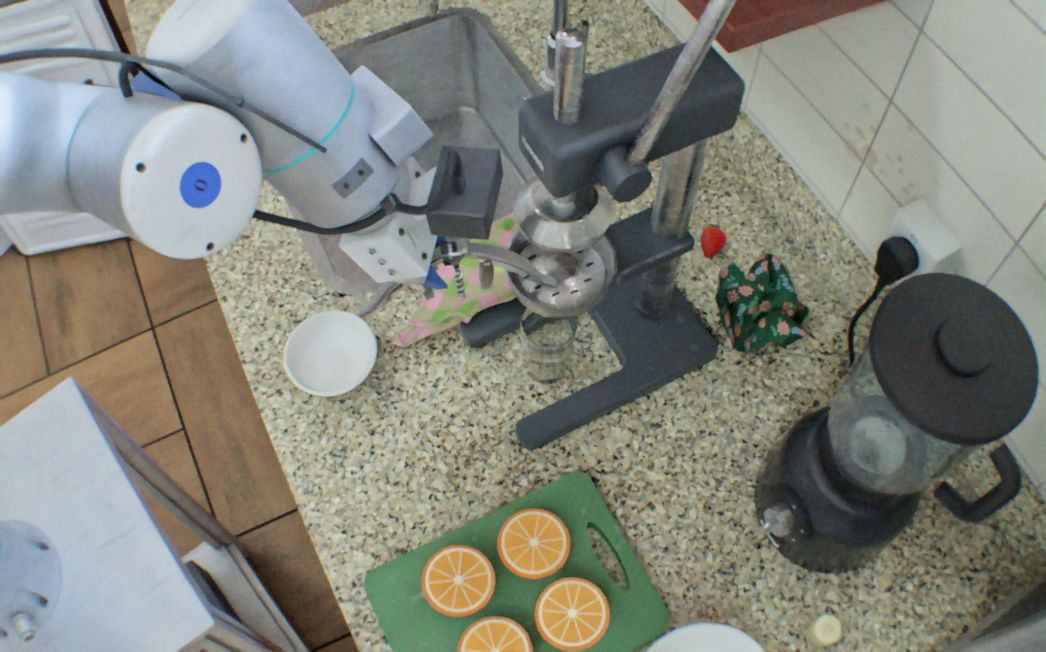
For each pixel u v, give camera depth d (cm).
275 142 56.7
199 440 193.7
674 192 81.1
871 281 97.9
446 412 99.4
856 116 90.0
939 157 80.3
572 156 65.0
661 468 95.7
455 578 84.0
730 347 103.3
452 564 84.7
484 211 63.0
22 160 52.1
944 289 64.1
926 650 84.0
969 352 59.7
